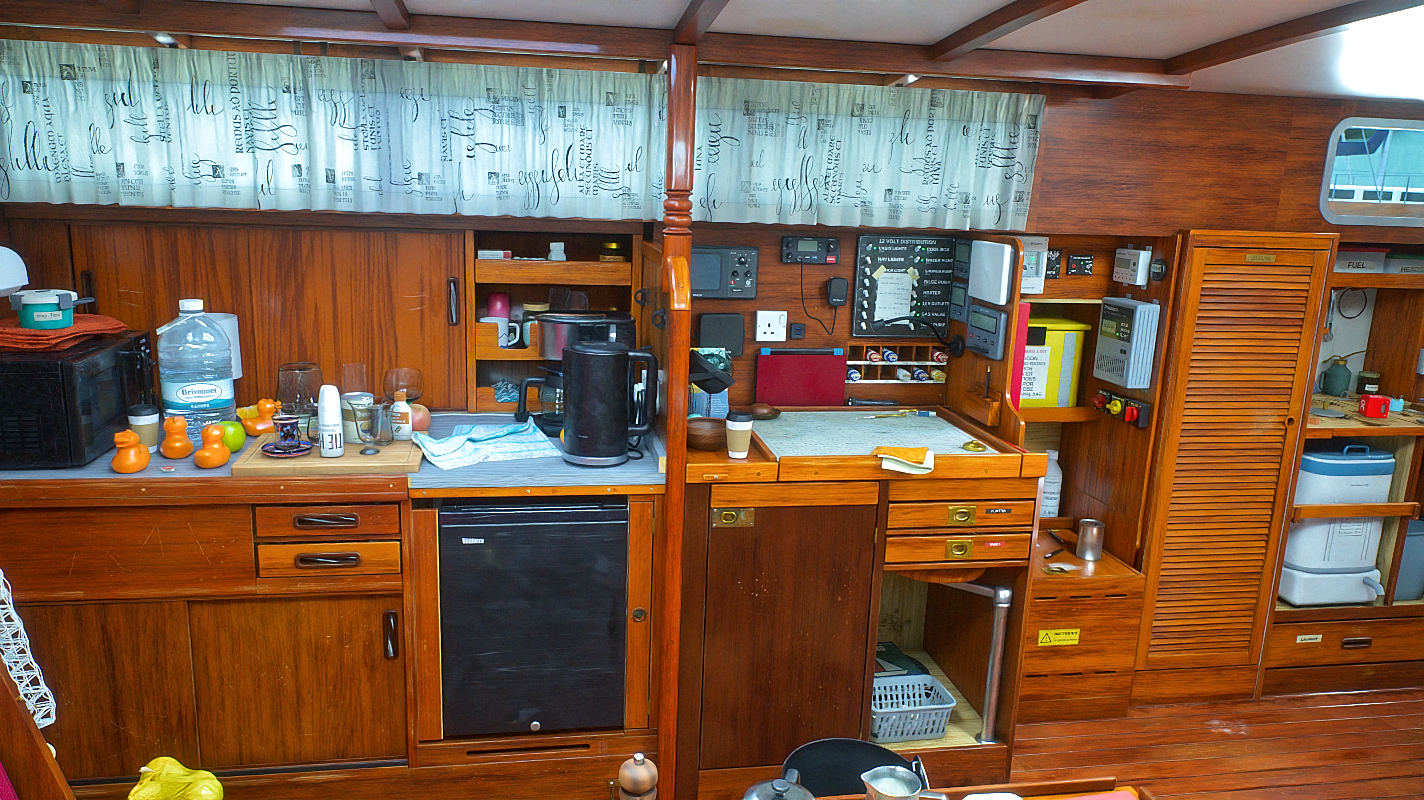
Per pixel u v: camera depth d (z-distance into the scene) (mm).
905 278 2905
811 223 2603
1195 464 2973
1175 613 3079
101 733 2252
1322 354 3550
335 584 2254
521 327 3084
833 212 2601
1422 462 3353
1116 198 2788
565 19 2133
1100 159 2755
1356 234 2938
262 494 2159
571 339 2538
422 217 2660
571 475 2277
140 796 1876
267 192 2367
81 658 2208
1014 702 2601
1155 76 2405
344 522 2233
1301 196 2882
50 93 2243
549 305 2938
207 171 2336
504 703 2381
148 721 2264
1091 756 2831
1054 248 3047
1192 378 2903
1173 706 3125
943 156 2629
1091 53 2356
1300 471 3151
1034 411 3157
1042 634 2944
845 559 2430
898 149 2598
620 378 2314
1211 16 1993
